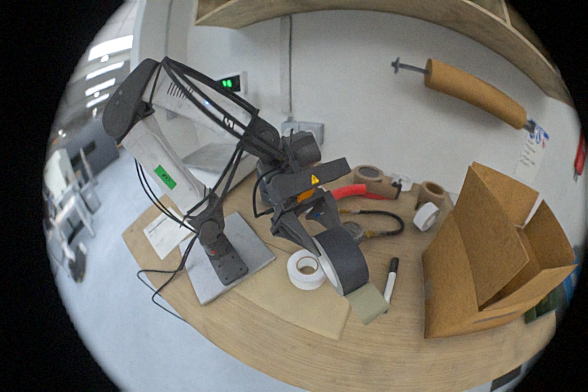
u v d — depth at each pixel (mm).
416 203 561
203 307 267
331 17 394
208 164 546
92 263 727
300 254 361
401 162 658
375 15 343
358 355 217
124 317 557
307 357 216
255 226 467
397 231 440
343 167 255
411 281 334
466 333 187
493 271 123
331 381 177
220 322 250
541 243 136
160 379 312
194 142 946
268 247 413
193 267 329
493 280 117
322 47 485
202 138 953
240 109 220
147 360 383
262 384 572
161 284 280
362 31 403
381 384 161
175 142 798
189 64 640
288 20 419
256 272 355
